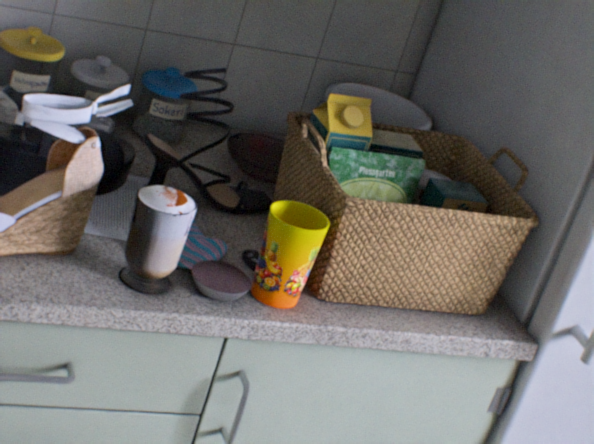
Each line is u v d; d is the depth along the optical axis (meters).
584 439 2.035
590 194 1.841
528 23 2.034
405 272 1.847
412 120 2.265
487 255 1.870
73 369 1.700
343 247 1.792
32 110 1.638
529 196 1.980
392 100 2.285
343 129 1.899
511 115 2.050
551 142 1.942
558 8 1.963
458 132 2.194
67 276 1.705
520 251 1.986
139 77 2.194
